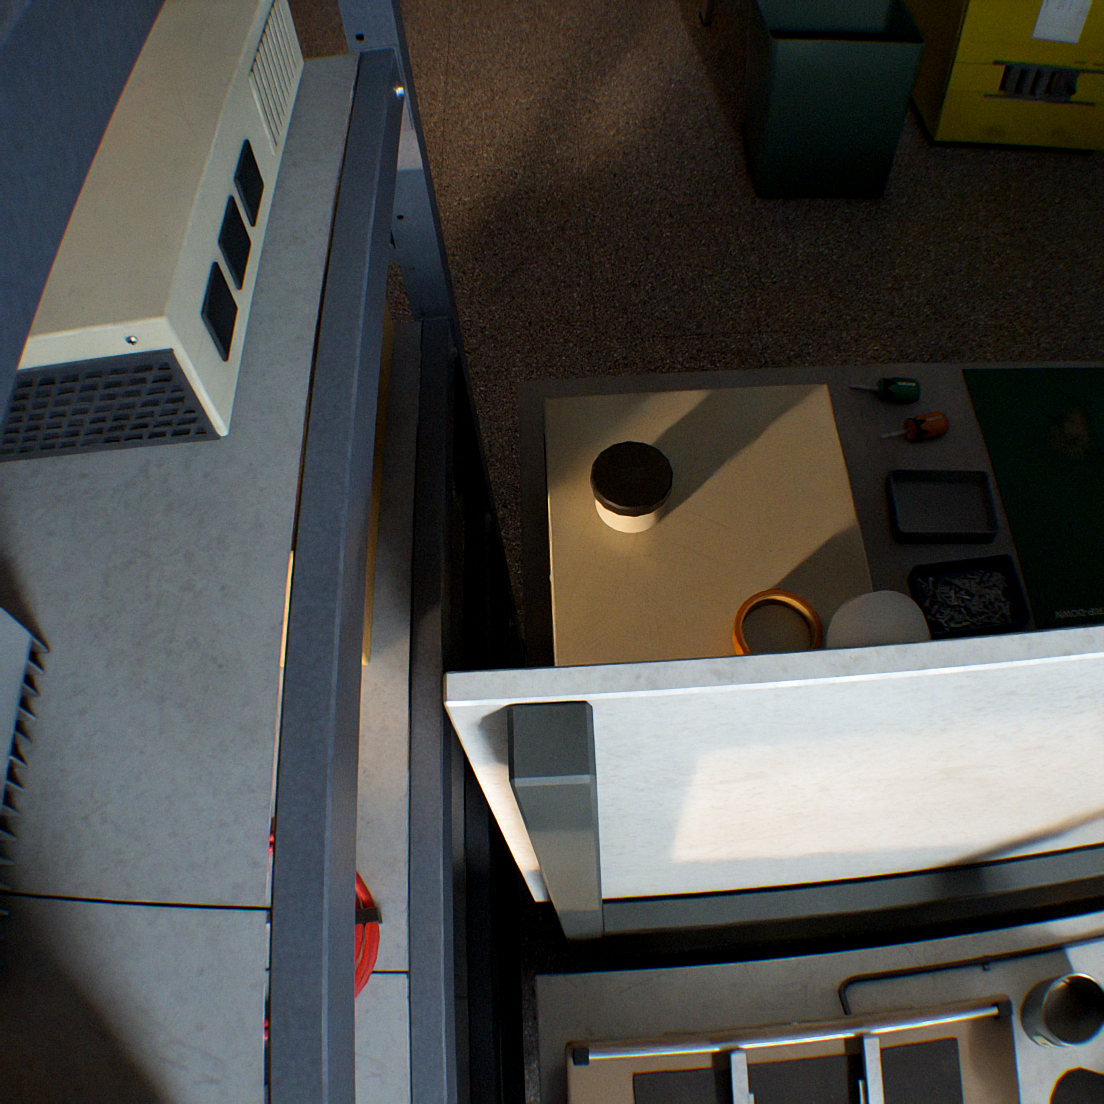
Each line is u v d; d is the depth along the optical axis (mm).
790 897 997
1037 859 988
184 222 535
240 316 623
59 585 561
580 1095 809
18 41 208
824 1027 822
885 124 2379
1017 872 984
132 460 601
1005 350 2348
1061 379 1262
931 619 1098
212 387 568
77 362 521
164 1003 442
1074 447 1209
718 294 2478
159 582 557
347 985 485
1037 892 1524
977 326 2389
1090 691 505
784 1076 801
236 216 604
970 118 2567
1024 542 1148
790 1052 814
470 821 1229
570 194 2691
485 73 3009
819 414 1011
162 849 481
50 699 525
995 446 1216
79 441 586
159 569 562
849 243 2546
